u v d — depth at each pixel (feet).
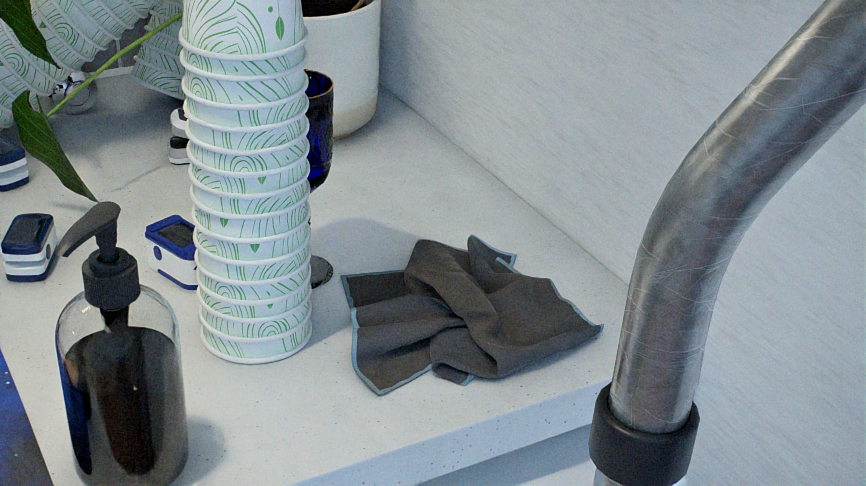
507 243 3.242
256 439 2.521
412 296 2.900
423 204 3.408
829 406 2.545
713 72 2.630
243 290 2.645
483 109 3.556
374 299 2.979
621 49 2.902
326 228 3.273
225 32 2.337
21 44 3.378
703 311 1.418
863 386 2.445
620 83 2.936
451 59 3.659
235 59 2.352
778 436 2.713
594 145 3.093
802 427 2.635
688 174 1.345
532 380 2.730
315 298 2.980
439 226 3.306
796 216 2.505
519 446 2.706
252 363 2.737
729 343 2.792
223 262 2.606
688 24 2.667
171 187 3.435
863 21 1.208
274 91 2.425
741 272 2.698
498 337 2.801
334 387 2.680
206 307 2.711
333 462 2.469
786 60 1.267
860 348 2.428
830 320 2.485
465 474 2.798
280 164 2.514
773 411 2.709
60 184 3.425
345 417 2.593
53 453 2.459
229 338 2.709
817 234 2.463
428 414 2.613
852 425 2.498
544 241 3.259
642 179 2.945
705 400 2.922
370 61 3.642
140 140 3.680
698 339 1.442
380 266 3.118
